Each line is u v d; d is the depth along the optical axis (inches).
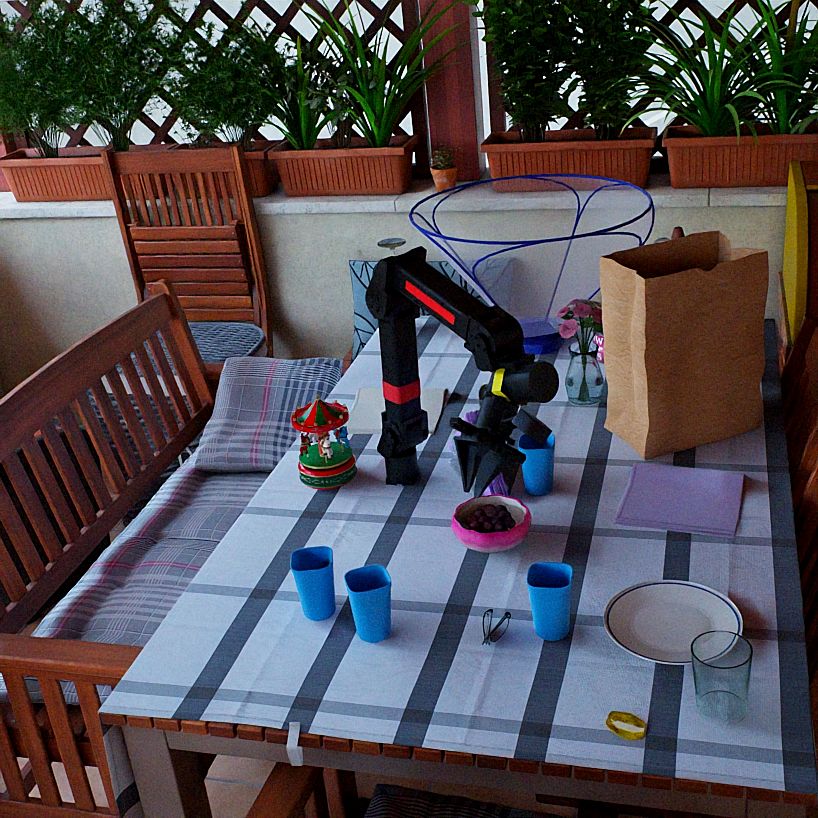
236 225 132.58
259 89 127.53
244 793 94.85
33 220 142.62
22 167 140.93
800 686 56.41
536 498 75.73
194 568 93.20
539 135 125.06
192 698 59.76
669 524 71.04
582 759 53.15
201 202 135.67
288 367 110.22
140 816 64.82
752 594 63.79
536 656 60.44
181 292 139.34
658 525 71.10
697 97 116.94
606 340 80.70
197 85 129.18
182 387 113.85
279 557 71.76
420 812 66.03
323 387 108.89
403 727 56.25
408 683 59.32
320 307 137.90
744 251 77.66
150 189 134.50
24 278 147.01
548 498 75.58
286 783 61.25
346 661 61.47
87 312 146.94
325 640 63.38
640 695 56.87
